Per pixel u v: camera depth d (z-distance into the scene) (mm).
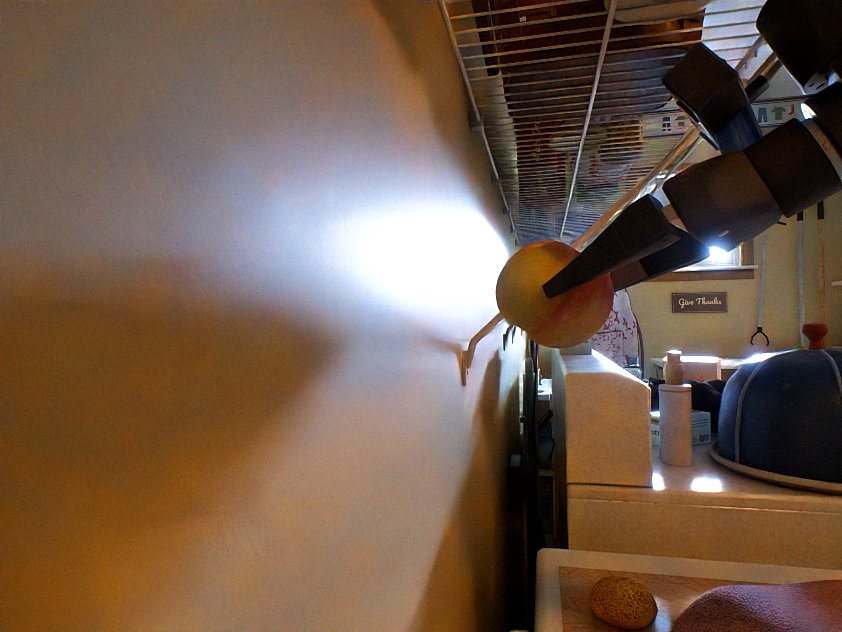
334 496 233
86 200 108
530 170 984
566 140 820
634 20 490
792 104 3049
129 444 118
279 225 188
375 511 288
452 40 502
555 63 571
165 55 132
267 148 181
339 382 241
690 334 3165
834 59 283
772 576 688
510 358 1499
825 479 806
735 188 291
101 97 113
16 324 93
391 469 319
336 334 238
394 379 330
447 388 510
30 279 96
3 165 92
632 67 583
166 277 131
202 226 145
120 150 117
